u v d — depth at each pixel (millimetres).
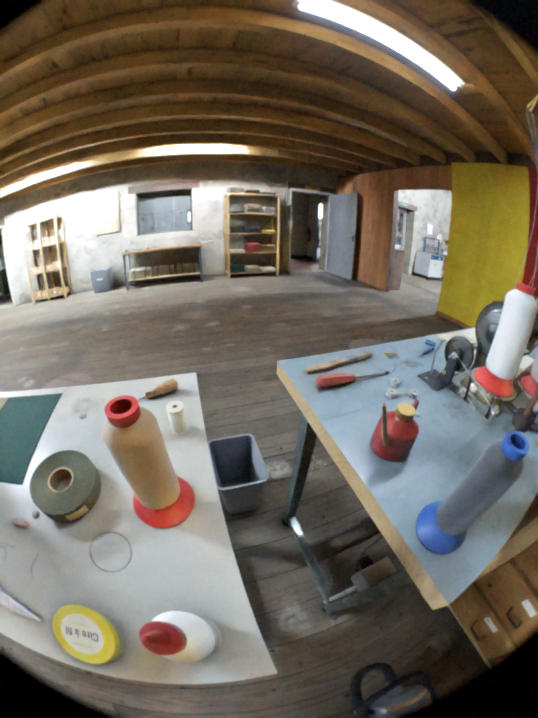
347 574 675
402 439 328
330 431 425
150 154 3480
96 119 1759
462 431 381
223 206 5188
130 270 4841
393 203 4046
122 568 187
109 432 204
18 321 3337
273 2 458
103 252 4812
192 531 254
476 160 2027
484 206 2197
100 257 4835
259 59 1157
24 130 1121
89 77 851
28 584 104
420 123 1688
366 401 498
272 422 1565
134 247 5004
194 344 2556
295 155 4184
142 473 219
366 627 423
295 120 2434
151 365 2165
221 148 3792
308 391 536
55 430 379
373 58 853
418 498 275
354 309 3663
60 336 2722
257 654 106
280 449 1359
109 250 4841
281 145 3539
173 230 5301
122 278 5207
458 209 2669
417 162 3068
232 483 1143
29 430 359
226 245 5608
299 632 456
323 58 1121
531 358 623
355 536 840
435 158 2553
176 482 273
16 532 167
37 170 2434
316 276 5902
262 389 1887
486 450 173
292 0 421
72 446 353
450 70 651
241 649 112
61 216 4019
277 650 384
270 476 1189
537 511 223
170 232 5108
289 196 5465
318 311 3527
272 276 5739
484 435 356
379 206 4443
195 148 3667
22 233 3566
